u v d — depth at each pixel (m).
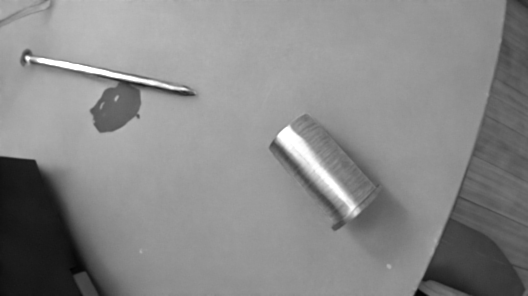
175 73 0.203
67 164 0.206
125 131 0.203
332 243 0.180
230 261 0.186
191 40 0.204
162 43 0.207
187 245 0.190
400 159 0.180
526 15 0.895
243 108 0.195
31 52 0.217
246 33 0.200
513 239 0.829
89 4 0.219
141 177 0.198
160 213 0.194
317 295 0.177
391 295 0.172
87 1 0.220
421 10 0.188
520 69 0.883
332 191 0.157
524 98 0.873
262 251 0.184
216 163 0.193
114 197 0.199
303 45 0.194
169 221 0.193
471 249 0.698
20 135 0.215
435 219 0.173
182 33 0.206
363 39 0.190
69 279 0.172
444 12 0.185
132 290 0.191
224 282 0.185
